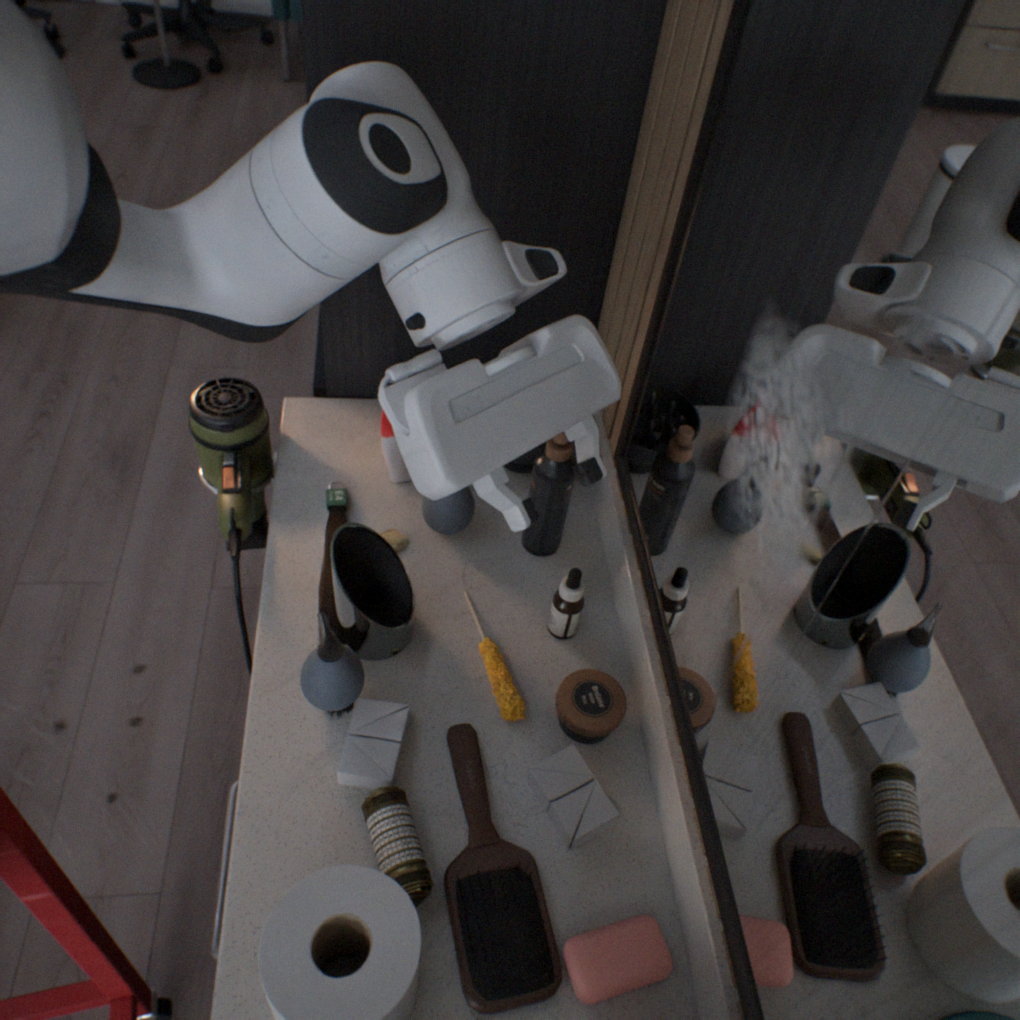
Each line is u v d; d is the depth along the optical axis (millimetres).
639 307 924
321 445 1098
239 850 766
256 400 1045
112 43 3586
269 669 884
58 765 1609
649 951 725
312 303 578
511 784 834
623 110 913
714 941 693
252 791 801
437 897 759
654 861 801
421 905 753
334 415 1137
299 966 621
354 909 649
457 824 803
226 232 532
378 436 1120
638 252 931
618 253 1010
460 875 761
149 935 1442
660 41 852
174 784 1610
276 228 517
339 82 568
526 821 812
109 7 3814
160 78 3388
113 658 1763
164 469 2107
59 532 1951
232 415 1025
